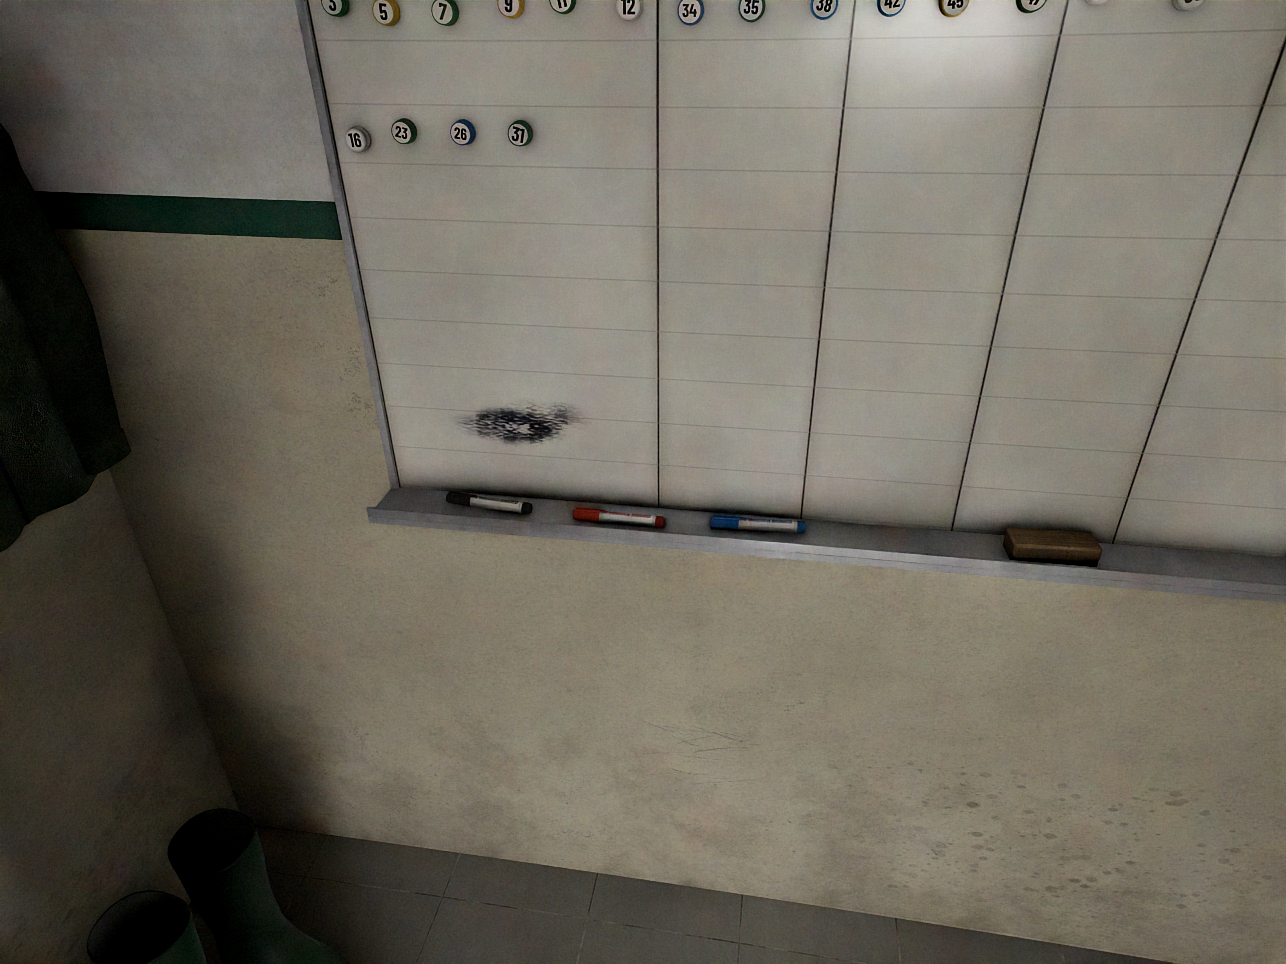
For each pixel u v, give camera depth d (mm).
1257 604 1174
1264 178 903
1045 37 871
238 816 1432
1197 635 1215
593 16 929
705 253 1039
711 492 1212
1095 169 924
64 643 1340
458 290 1119
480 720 1562
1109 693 1292
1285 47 845
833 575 1267
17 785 1277
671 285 1067
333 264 1146
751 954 1588
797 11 895
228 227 1145
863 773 1466
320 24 981
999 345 1037
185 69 1048
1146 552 1130
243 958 1470
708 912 1660
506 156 1021
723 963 1574
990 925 1610
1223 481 1078
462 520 1206
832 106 934
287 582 1465
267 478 1355
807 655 1354
